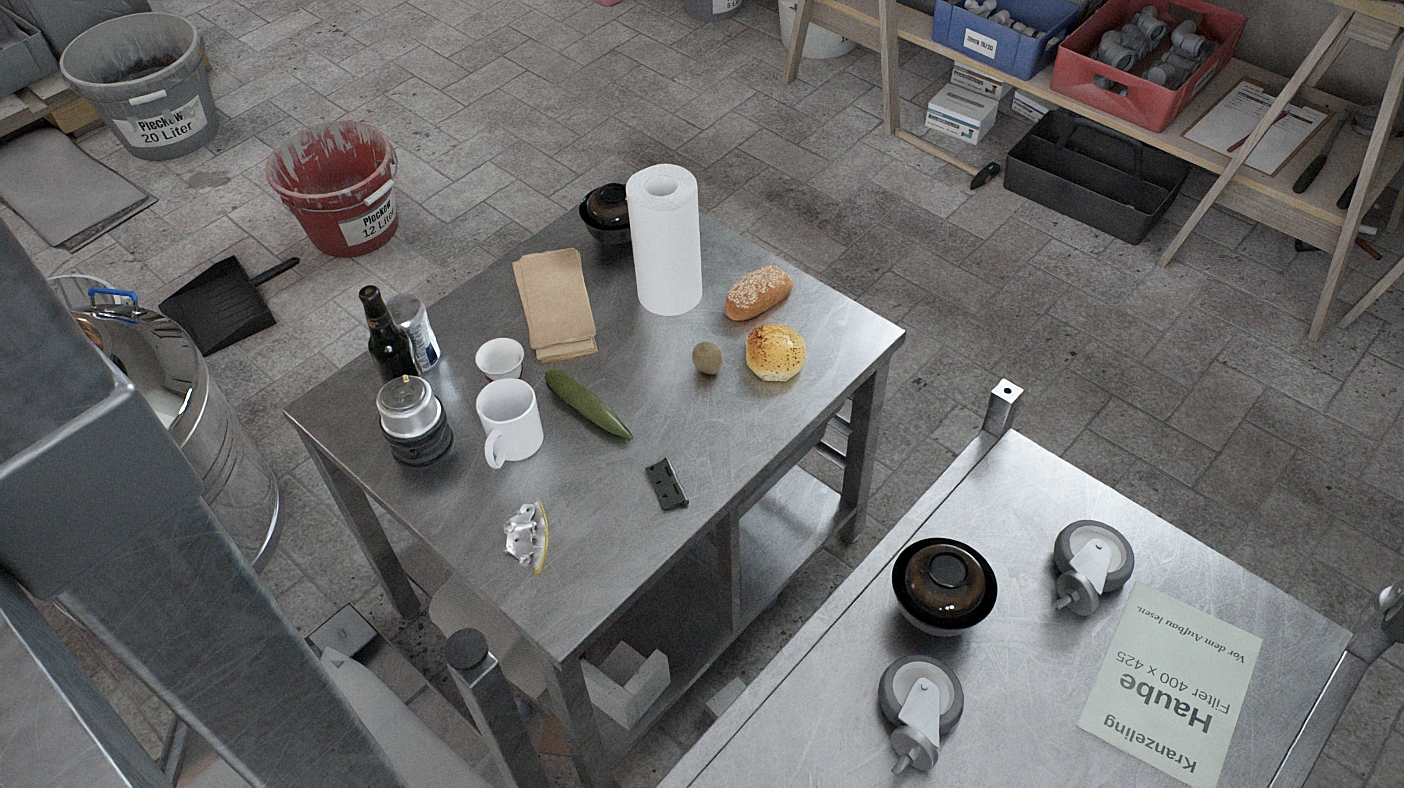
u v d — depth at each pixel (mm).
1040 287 2547
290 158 2643
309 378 2424
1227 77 2584
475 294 1714
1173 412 2292
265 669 241
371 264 2663
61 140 2953
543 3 3436
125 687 1950
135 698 1936
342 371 1615
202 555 207
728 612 1780
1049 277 2567
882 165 2859
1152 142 2449
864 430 1810
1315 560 2051
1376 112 2411
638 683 1664
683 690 1766
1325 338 2417
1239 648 1203
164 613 207
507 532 1405
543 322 1641
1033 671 1196
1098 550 1248
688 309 1670
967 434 2270
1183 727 1146
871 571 1284
